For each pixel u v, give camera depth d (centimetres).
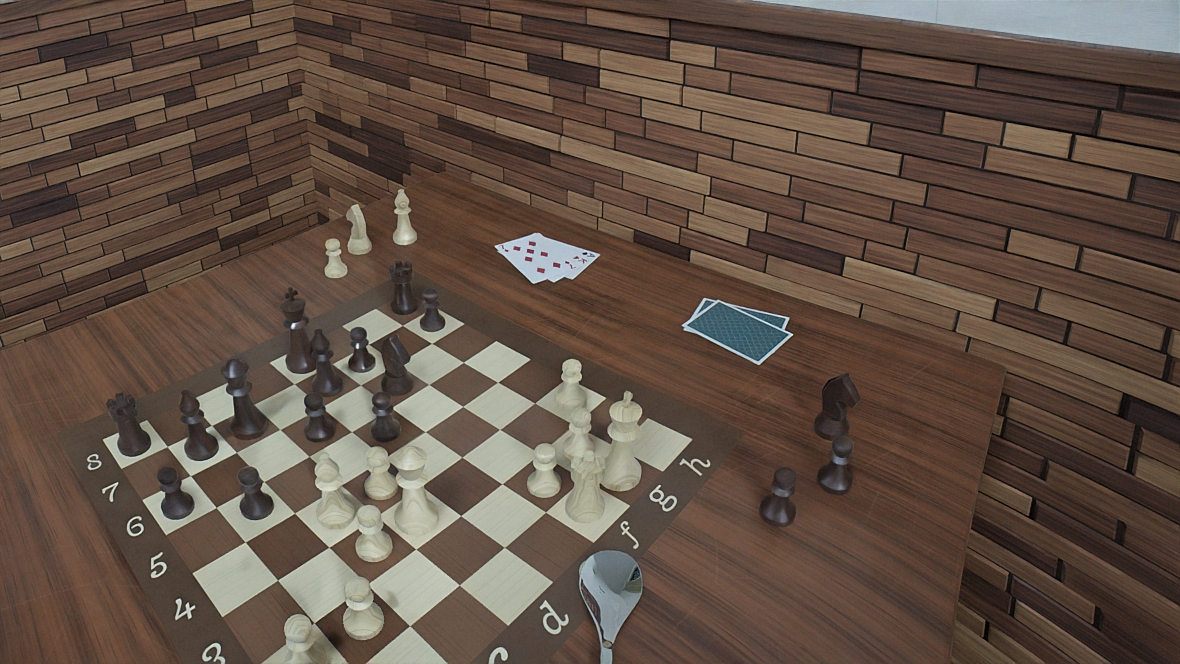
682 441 49.8
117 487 48.2
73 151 103.8
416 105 107.0
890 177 58.0
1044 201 47.8
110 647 35.8
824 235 63.6
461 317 69.6
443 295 73.7
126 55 108.4
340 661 31.0
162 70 112.4
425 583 39.9
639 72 77.1
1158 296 43.5
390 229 88.2
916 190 56.1
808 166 64.0
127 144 110.0
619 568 39.0
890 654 32.6
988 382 49.1
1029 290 49.2
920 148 55.4
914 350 54.4
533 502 46.0
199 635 36.5
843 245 62.2
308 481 49.4
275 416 56.8
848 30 58.6
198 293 75.9
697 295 68.7
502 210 90.8
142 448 51.9
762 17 64.7
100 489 47.9
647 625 35.4
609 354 61.7
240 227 124.6
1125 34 42.9
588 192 85.5
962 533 38.0
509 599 38.2
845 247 62.0
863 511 40.4
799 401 51.6
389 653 35.2
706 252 74.3
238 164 123.3
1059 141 46.6
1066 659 52.2
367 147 119.0
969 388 48.9
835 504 41.3
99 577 40.3
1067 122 45.9
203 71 117.3
